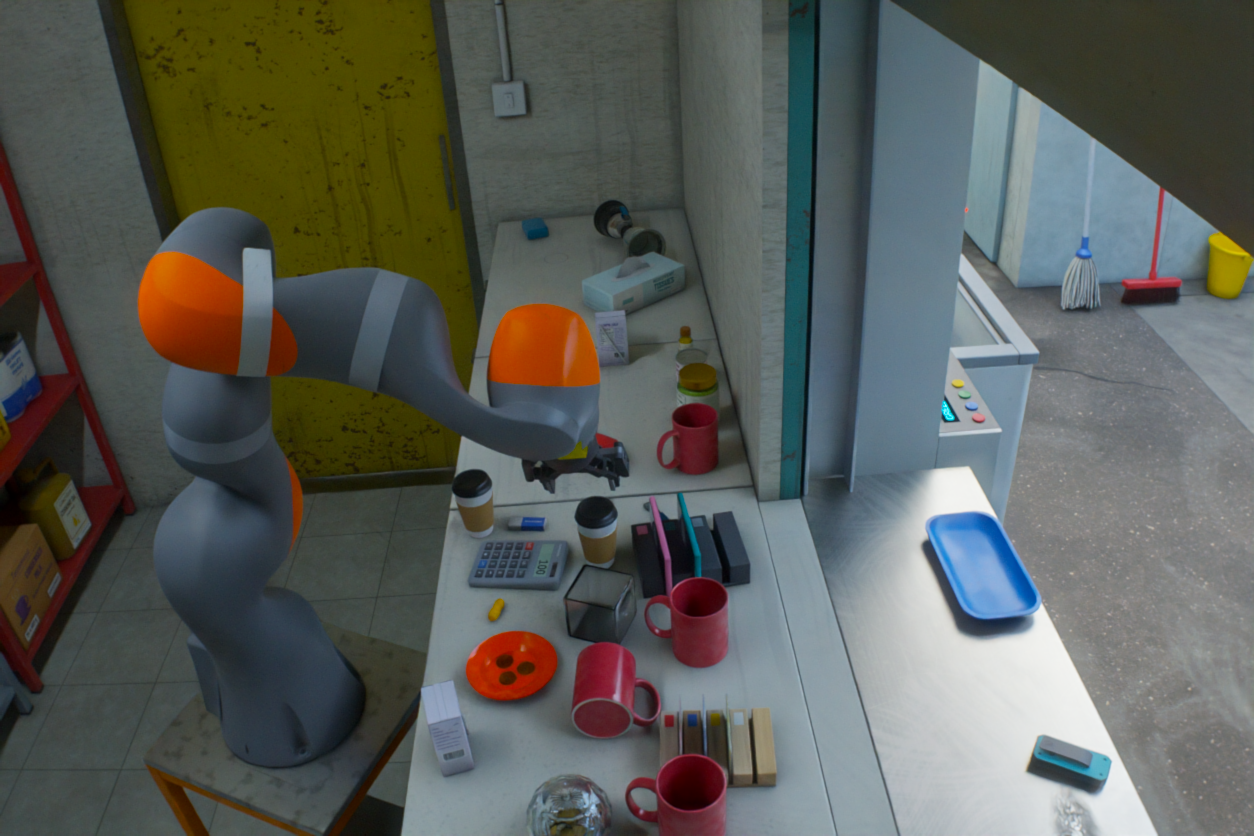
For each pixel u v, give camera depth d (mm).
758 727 1235
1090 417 3381
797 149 1332
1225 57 493
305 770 1432
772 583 1495
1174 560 2744
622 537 1606
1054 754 1167
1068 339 3843
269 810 1372
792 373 1530
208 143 2674
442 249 2903
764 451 1609
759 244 1433
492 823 1169
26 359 2756
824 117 1357
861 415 1683
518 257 2556
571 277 2434
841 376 1595
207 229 1027
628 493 1701
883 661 1349
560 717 1303
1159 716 2288
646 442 1825
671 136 2670
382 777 2300
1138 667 2426
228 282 993
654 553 1508
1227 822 2016
